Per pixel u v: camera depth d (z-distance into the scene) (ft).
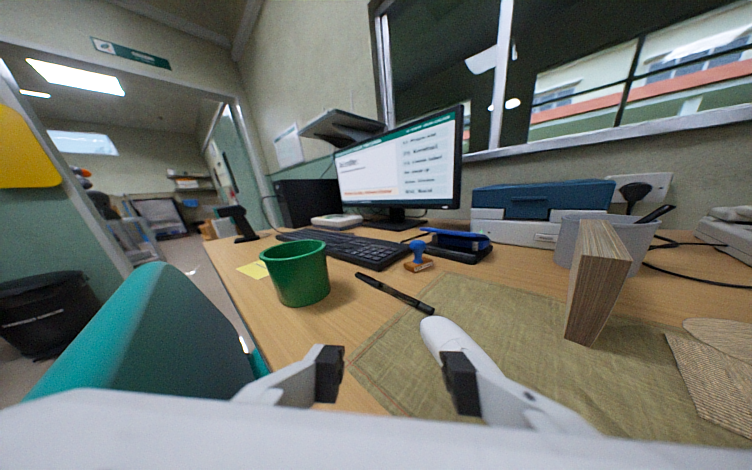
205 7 4.628
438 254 1.156
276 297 0.857
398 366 0.478
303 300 0.753
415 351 0.517
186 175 13.284
